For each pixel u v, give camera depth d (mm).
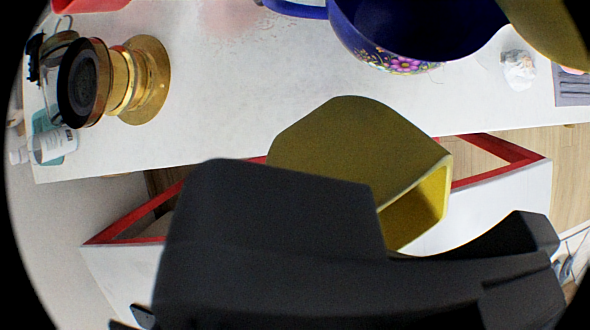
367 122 135
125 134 279
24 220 433
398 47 218
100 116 187
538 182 267
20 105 318
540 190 269
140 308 417
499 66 209
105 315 675
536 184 268
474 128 228
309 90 242
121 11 243
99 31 252
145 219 1076
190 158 273
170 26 242
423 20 204
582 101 190
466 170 971
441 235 302
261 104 250
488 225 291
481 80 216
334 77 236
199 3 233
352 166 124
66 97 185
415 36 213
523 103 212
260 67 242
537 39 70
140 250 375
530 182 269
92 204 769
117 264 399
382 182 112
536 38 70
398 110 235
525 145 903
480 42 107
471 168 966
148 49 247
